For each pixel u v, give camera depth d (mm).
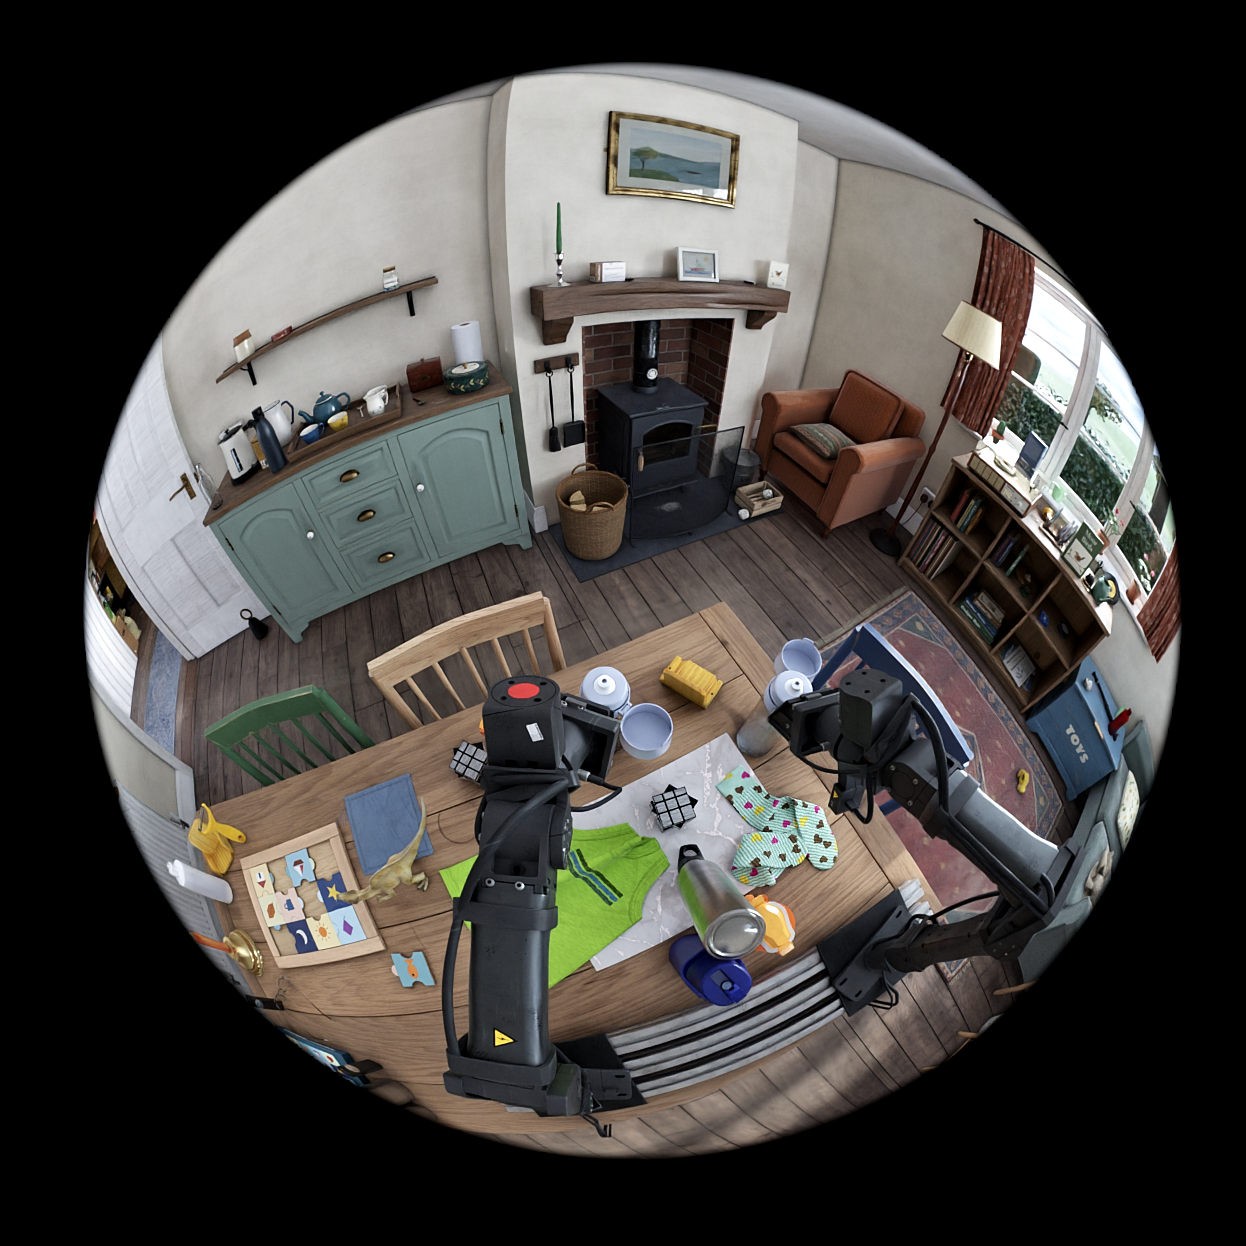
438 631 738
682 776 718
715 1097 622
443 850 606
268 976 314
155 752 848
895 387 2018
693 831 655
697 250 1281
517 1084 123
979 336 1073
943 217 945
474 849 615
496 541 1978
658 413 1891
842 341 2190
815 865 604
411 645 716
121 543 761
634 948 524
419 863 584
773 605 1940
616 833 648
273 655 1633
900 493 2272
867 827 644
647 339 1743
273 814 577
